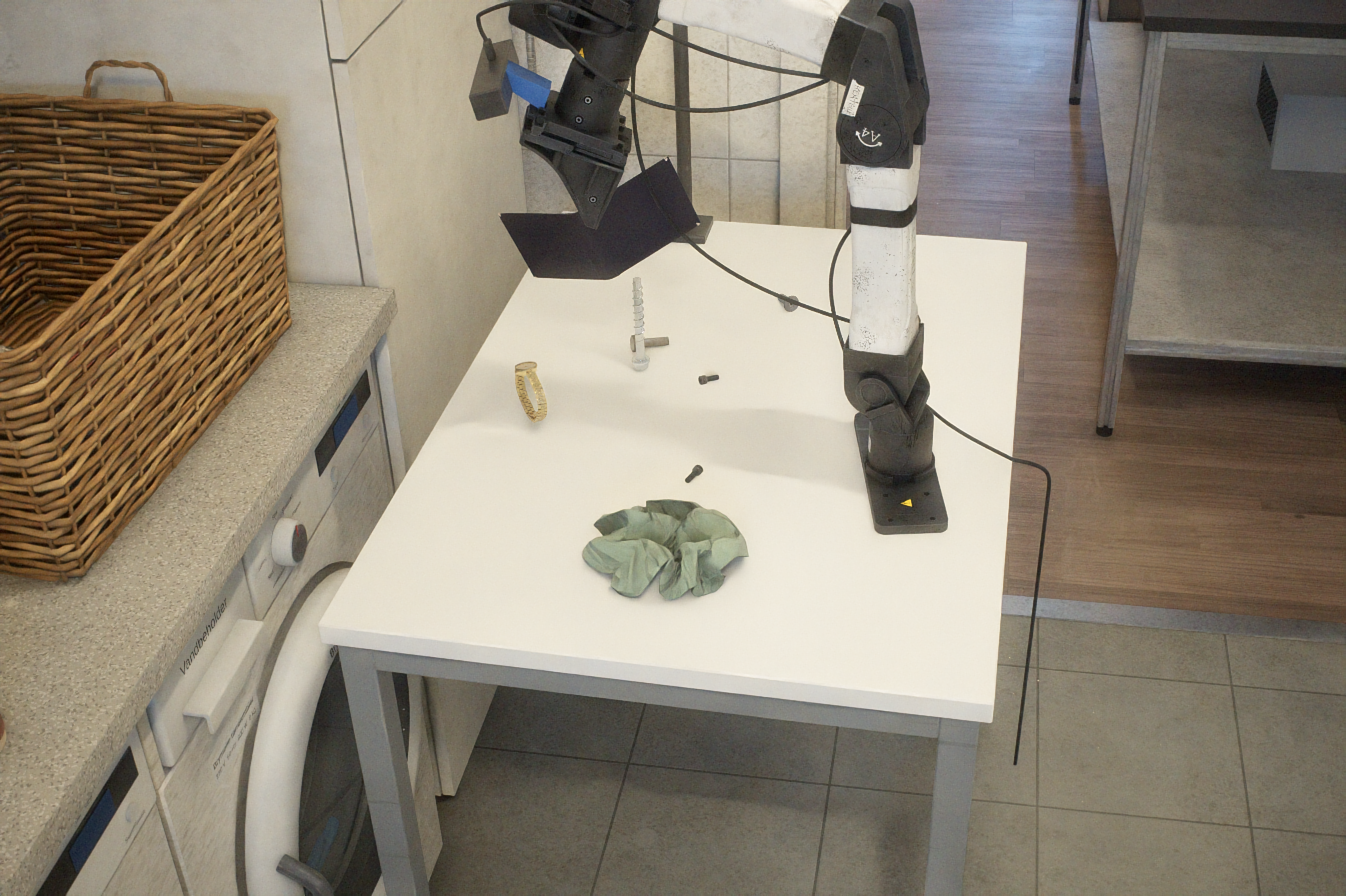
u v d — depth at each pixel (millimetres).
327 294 1813
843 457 1675
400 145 1860
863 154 1423
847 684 1394
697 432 1720
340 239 1801
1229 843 2290
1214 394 3255
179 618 1358
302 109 1720
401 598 1507
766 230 2101
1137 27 4329
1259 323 3031
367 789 1606
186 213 1478
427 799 2217
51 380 1296
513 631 1464
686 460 1678
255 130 1651
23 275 1790
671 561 1482
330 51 1678
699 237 2068
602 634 1457
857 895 2237
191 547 1437
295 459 1578
